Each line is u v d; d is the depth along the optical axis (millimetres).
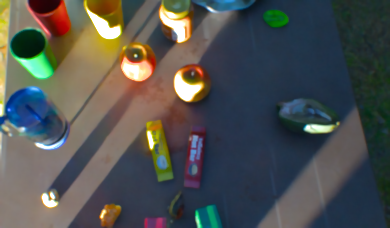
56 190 876
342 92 955
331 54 988
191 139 898
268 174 890
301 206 867
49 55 918
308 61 982
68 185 886
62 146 915
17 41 912
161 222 741
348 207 865
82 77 973
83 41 1006
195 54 991
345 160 900
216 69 977
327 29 1012
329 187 880
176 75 912
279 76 970
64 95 957
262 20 1022
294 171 892
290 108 906
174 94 956
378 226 852
